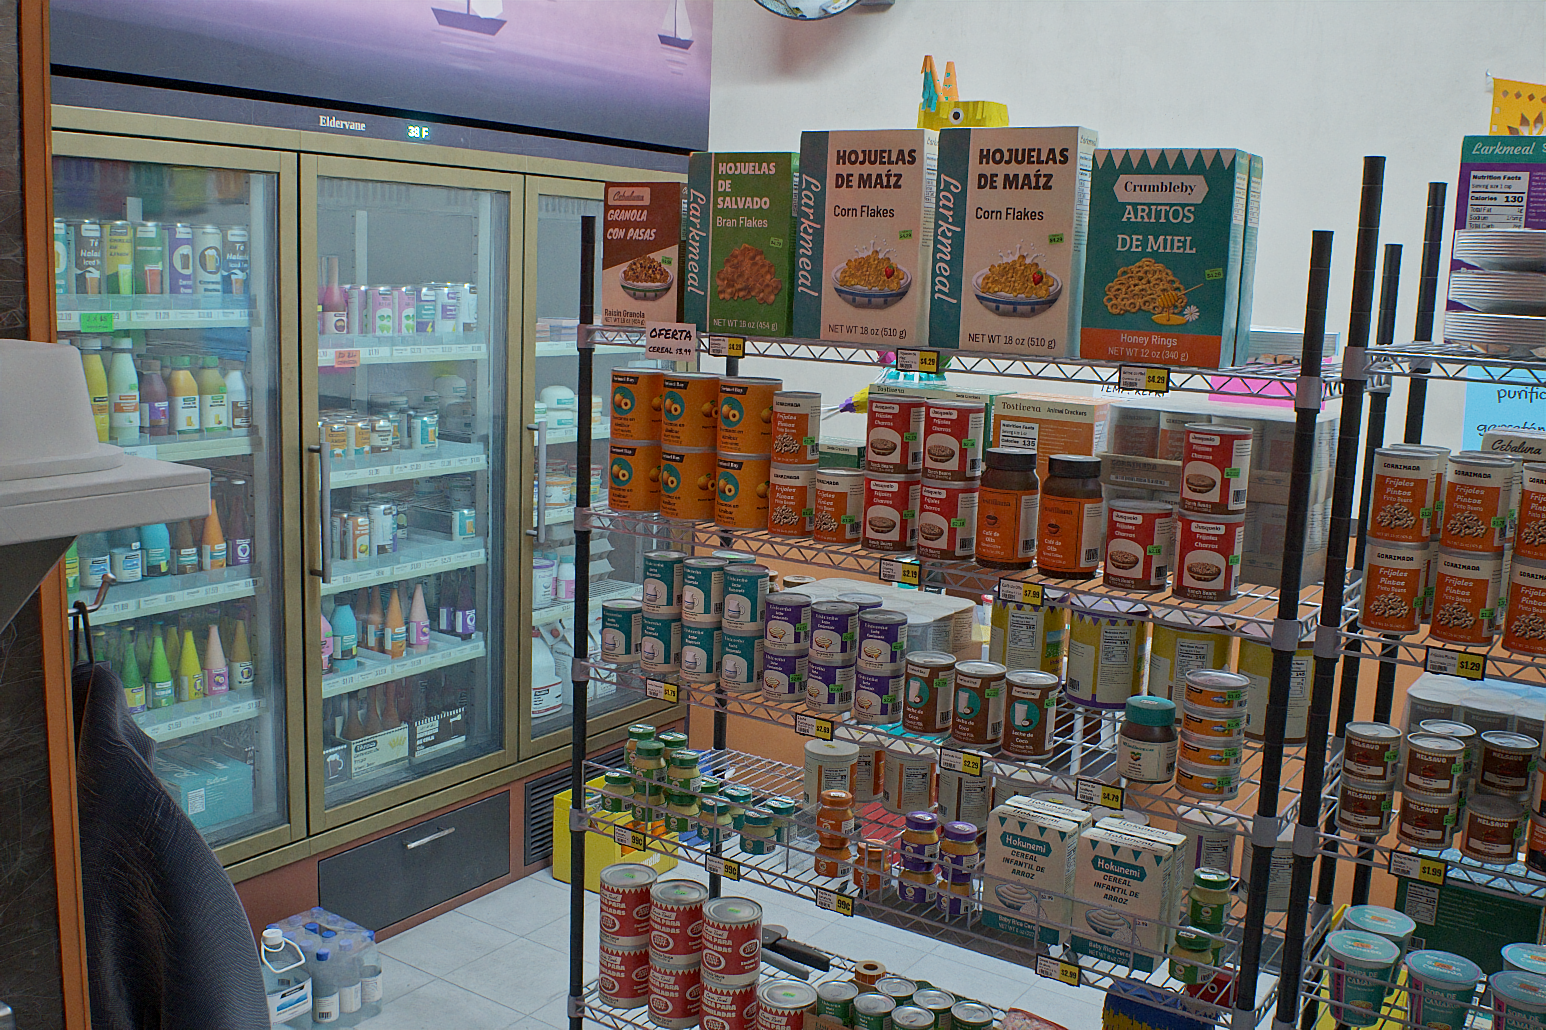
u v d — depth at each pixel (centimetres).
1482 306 177.0
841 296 219.9
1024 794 250.0
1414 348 190.0
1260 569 207.7
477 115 382.2
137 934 145.2
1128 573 199.6
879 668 223.9
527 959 384.8
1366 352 177.5
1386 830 186.5
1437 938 211.2
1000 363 417.9
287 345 341.9
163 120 307.4
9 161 123.3
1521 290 169.5
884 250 214.8
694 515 241.7
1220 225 187.5
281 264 337.7
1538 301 168.5
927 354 210.6
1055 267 200.5
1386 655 221.4
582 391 248.8
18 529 99.5
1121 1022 241.5
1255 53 368.4
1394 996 339.1
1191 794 198.2
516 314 403.6
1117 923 207.7
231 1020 146.3
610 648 253.4
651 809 255.1
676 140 451.5
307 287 344.6
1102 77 391.4
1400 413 359.2
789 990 248.6
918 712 220.6
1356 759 185.5
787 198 223.3
